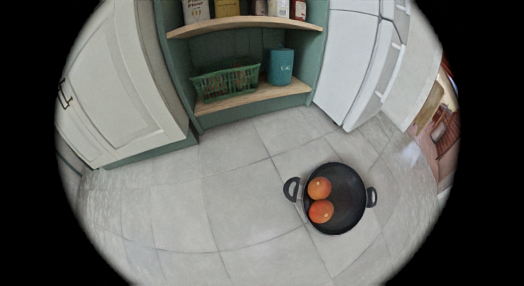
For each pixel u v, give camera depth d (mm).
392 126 546
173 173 399
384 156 386
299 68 637
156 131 314
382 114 659
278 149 487
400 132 489
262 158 460
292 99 646
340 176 367
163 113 280
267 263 178
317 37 399
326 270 114
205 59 579
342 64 380
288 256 191
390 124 564
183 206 306
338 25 282
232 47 585
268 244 230
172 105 314
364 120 490
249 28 522
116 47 78
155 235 185
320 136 526
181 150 487
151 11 106
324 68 494
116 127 205
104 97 123
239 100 511
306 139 518
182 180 382
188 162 443
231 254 201
